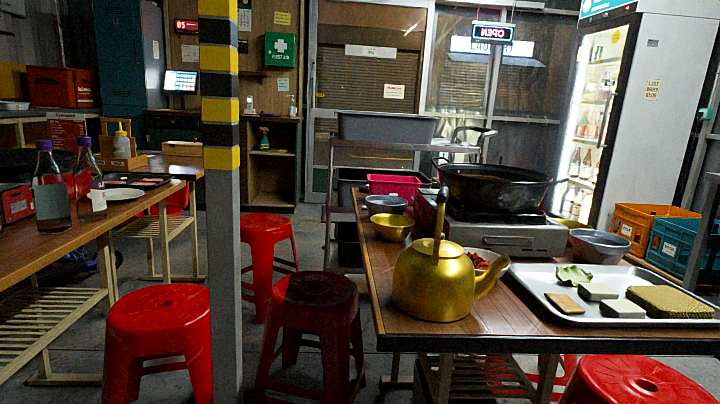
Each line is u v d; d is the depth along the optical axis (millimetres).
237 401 978
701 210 2637
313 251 2871
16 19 3196
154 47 3532
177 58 3764
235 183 860
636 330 652
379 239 1009
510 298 736
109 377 1058
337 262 2165
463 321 646
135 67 3361
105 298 1377
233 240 872
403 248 957
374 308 671
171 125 3407
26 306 1223
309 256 2776
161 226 1814
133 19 3269
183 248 2776
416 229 1109
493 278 653
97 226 975
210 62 776
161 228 1816
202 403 1128
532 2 3812
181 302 1189
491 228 890
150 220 2090
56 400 1379
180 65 3781
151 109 3473
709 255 2086
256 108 3928
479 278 664
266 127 3601
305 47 3892
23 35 3265
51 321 1153
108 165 1647
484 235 892
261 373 1284
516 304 714
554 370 917
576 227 1104
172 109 3708
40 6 3447
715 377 1731
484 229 888
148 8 3390
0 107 2587
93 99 3475
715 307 703
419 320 641
